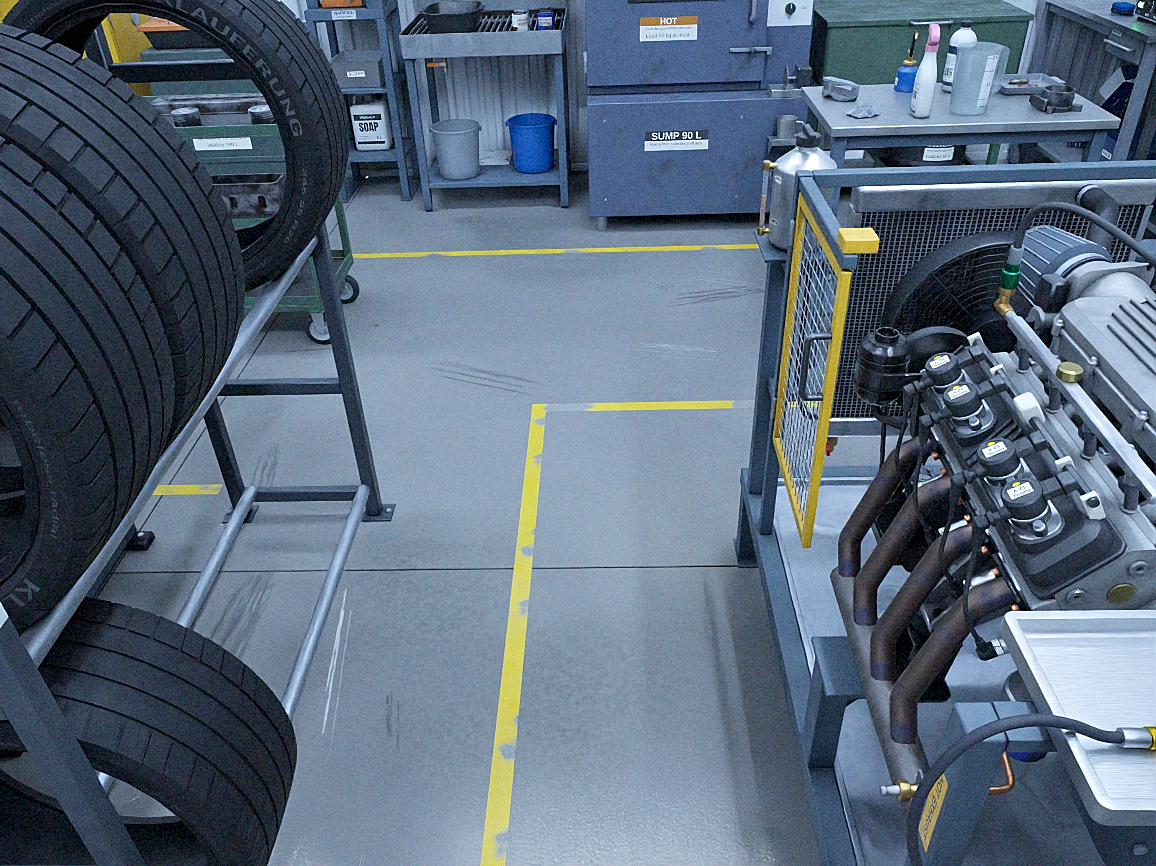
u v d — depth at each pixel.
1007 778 1.112
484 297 3.962
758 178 4.335
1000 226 1.827
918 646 1.450
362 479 2.647
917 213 1.812
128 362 1.055
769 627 2.306
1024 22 4.181
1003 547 1.197
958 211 1.811
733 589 2.423
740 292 3.913
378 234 4.615
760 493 2.328
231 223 1.368
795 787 1.927
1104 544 1.058
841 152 2.902
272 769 1.479
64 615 1.171
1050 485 1.074
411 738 2.065
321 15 4.493
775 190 1.820
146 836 1.764
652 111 4.168
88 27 1.877
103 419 1.010
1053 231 1.520
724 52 4.136
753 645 2.259
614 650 2.261
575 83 5.060
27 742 1.114
